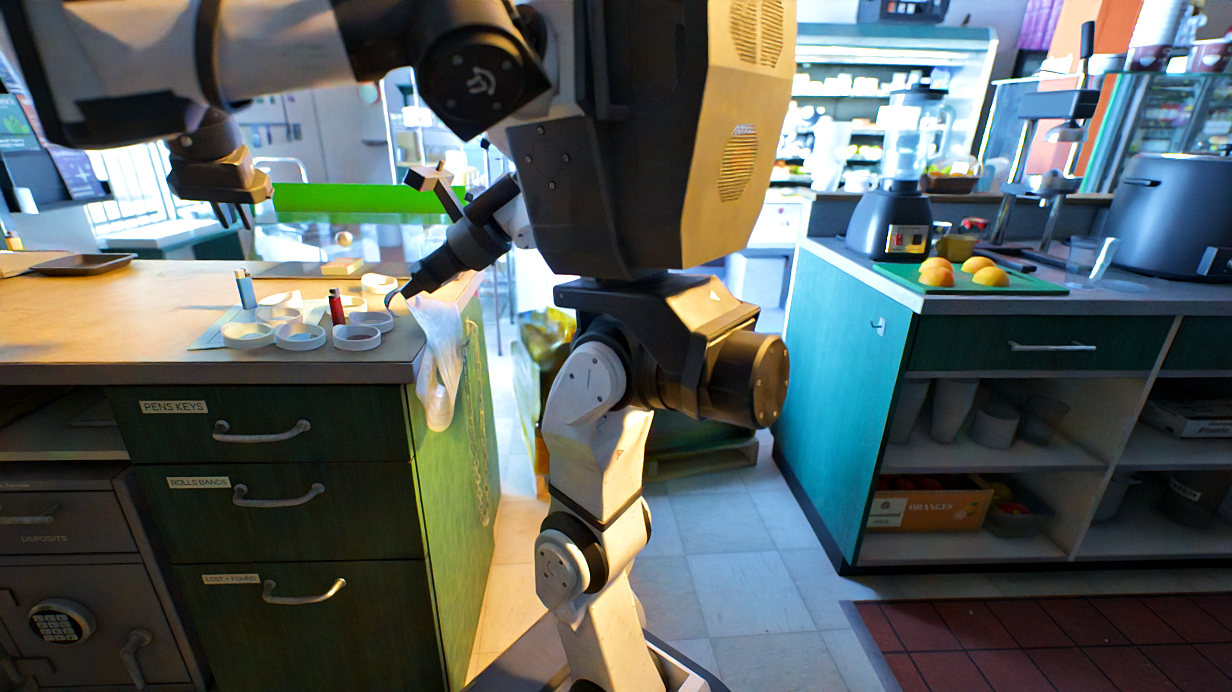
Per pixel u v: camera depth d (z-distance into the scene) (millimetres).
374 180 5893
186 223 3578
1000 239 1647
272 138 4841
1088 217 1907
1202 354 1352
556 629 1250
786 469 2098
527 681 1133
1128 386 1425
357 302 1083
